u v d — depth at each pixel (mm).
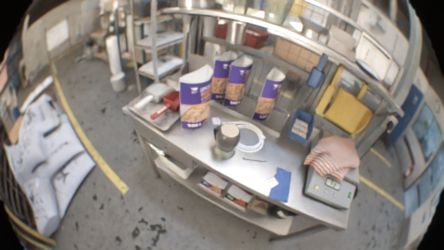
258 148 675
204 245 1020
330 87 587
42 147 777
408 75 246
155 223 1077
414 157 1256
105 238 834
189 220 1155
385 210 1143
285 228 980
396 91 375
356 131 617
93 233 815
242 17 486
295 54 766
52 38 1683
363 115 572
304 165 647
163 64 1704
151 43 1290
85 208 947
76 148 1146
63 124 1195
